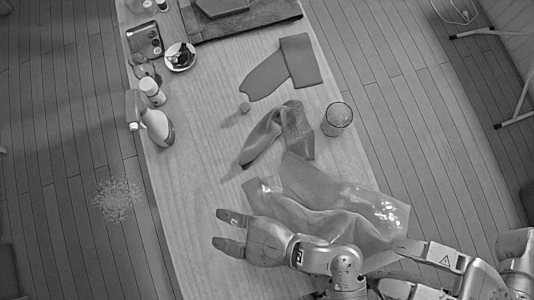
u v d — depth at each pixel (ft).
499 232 5.070
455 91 5.686
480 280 1.125
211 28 2.884
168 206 2.577
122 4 3.046
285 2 2.928
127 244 5.005
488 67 5.825
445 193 5.235
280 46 2.902
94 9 6.080
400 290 1.211
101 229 5.055
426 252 1.232
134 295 4.814
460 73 5.778
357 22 6.005
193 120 2.751
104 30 5.952
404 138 5.459
